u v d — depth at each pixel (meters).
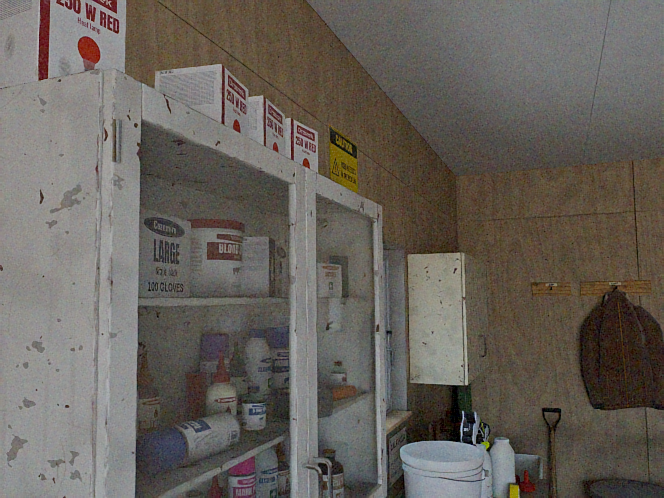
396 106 2.872
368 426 1.348
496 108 2.879
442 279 2.835
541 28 2.030
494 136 3.376
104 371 0.576
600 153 3.802
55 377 0.598
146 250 0.800
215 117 1.007
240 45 1.425
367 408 1.346
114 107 0.598
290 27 1.706
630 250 3.974
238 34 1.418
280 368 1.357
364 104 2.353
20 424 0.611
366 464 1.461
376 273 1.454
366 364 1.352
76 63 0.715
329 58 1.999
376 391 1.416
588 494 3.963
